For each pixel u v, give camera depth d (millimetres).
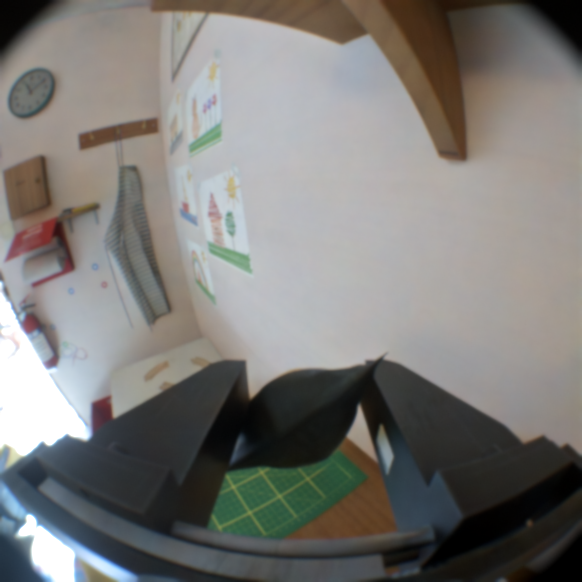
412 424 59
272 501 271
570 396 89
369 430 89
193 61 429
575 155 60
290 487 291
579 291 81
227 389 83
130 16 525
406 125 150
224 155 429
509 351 134
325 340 340
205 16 305
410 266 195
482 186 122
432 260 176
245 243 462
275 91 251
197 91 454
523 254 112
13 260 677
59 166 704
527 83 64
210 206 578
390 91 145
